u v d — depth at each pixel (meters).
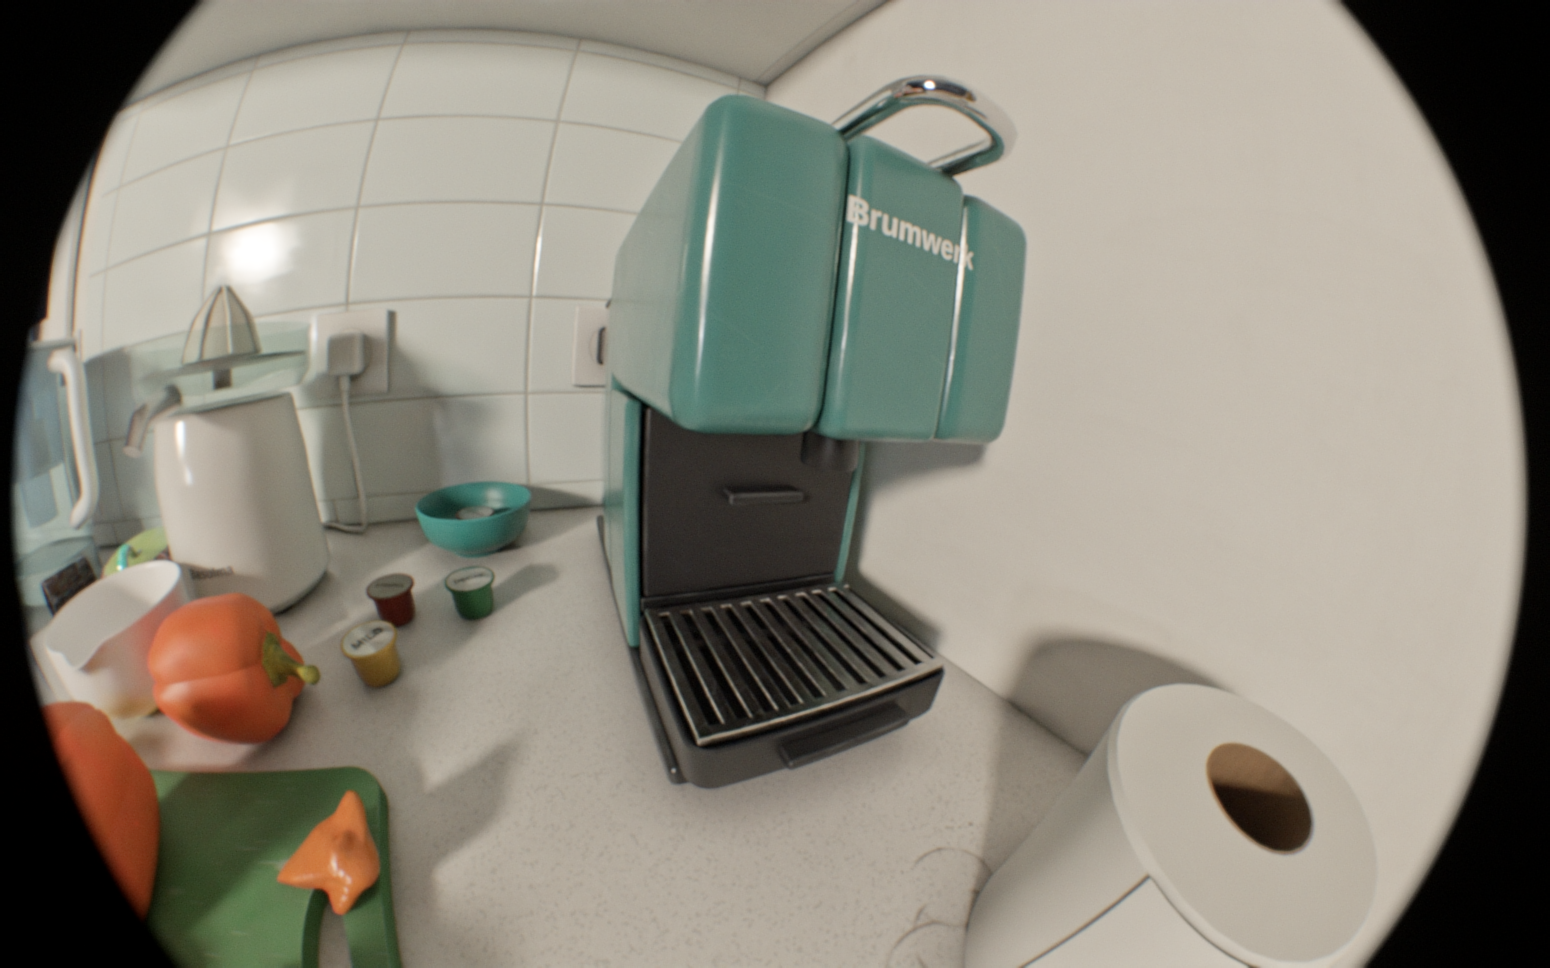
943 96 0.076
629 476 0.194
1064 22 0.119
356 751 0.125
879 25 0.235
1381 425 0.054
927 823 0.150
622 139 0.350
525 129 0.297
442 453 0.369
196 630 0.072
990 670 0.242
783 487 0.224
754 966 0.089
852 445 0.155
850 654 0.190
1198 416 0.133
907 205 0.108
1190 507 0.140
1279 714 0.090
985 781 0.170
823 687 0.167
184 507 0.108
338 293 0.258
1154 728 0.081
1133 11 0.081
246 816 0.057
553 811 0.137
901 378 0.127
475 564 0.314
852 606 0.255
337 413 0.293
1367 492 0.062
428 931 0.069
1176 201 0.116
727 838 0.141
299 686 0.130
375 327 0.286
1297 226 0.068
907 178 0.105
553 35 0.257
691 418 0.106
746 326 0.101
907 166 0.104
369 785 0.105
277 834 0.061
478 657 0.214
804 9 0.245
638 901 0.108
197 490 0.115
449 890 0.088
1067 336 0.187
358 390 0.294
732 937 0.099
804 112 0.344
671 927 0.100
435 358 0.338
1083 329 0.178
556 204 0.347
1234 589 0.120
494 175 0.302
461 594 0.235
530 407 0.406
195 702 0.063
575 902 0.101
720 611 0.215
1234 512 0.120
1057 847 0.077
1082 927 0.051
